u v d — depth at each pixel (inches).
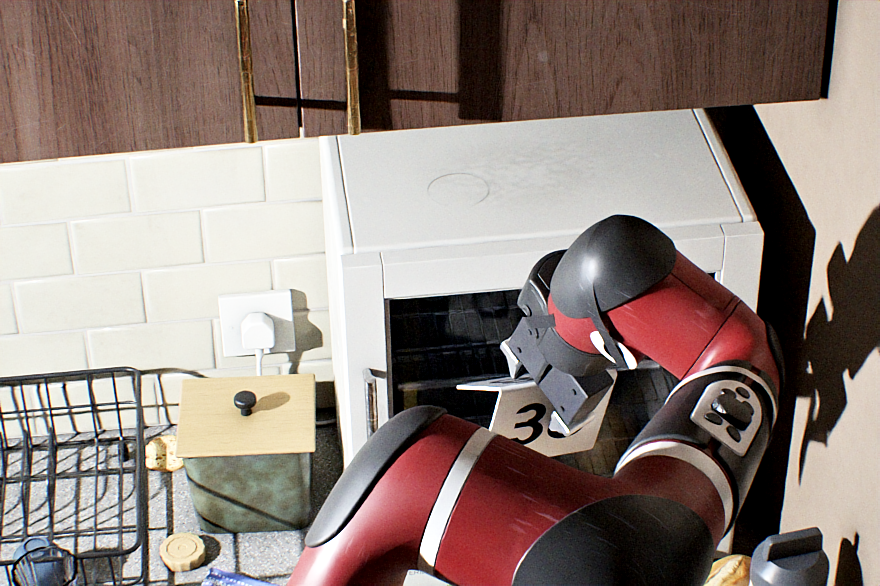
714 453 52.67
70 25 64.84
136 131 67.69
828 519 75.74
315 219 85.78
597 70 68.86
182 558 83.51
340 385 80.72
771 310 81.91
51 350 88.00
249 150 83.17
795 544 70.98
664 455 51.76
